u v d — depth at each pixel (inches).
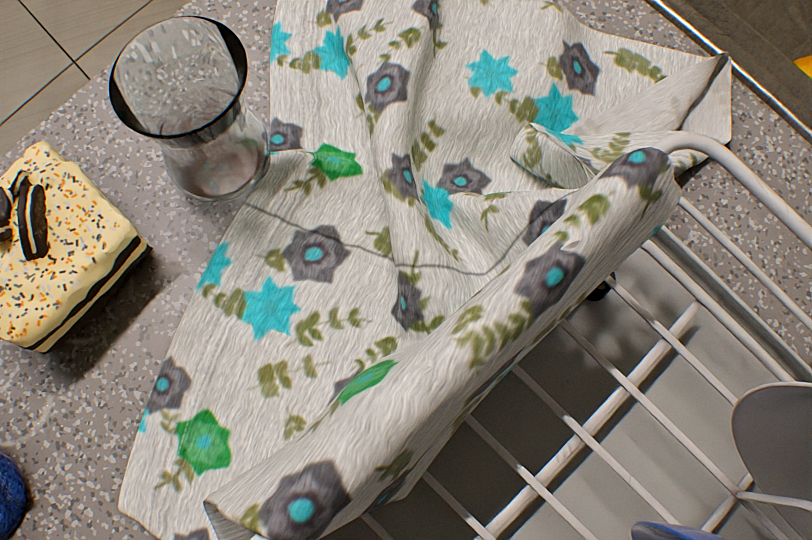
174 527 12.37
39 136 14.73
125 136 14.71
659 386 13.10
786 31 23.40
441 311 12.59
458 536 12.35
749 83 15.03
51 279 12.08
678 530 7.59
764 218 14.19
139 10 57.43
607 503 12.49
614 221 9.36
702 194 14.34
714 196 14.33
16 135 54.05
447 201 13.79
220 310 13.51
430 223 13.16
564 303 9.95
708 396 13.03
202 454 12.78
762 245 14.02
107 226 12.40
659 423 12.90
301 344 13.36
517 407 13.00
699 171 14.49
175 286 13.77
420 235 12.68
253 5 15.64
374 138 13.18
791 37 23.33
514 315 8.95
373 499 9.81
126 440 12.92
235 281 13.66
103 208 12.53
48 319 11.93
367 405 8.73
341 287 13.67
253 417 12.98
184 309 13.64
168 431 12.87
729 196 14.33
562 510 11.53
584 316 13.49
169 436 12.85
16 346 13.41
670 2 15.54
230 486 9.41
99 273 12.37
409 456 9.57
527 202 12.17
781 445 10.22
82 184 12.65
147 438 12.84
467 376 8.83
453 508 11.58
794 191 14.38
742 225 14.15
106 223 12.42
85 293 12.32
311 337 13.40
